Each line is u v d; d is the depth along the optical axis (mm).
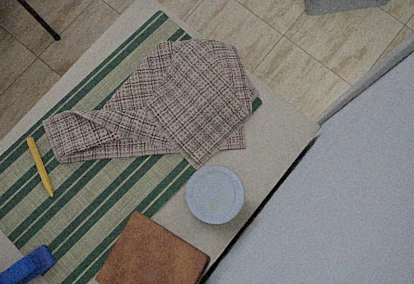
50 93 730
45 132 712
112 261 646
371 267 176
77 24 1569
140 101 716
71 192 689
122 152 700
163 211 683
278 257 341
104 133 696
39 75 1525
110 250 667
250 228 651
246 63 1530
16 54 1544
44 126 711
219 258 738
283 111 720
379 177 256
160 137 702
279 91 1505
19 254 670
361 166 314
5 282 618
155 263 596
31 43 1553
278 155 703
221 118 695
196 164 695
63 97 725
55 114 719
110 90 728
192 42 709
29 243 671
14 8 1586
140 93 717
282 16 1571
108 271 641
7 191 690
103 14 1578
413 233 165
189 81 697
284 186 653
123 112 700
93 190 689
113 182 692
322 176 427
